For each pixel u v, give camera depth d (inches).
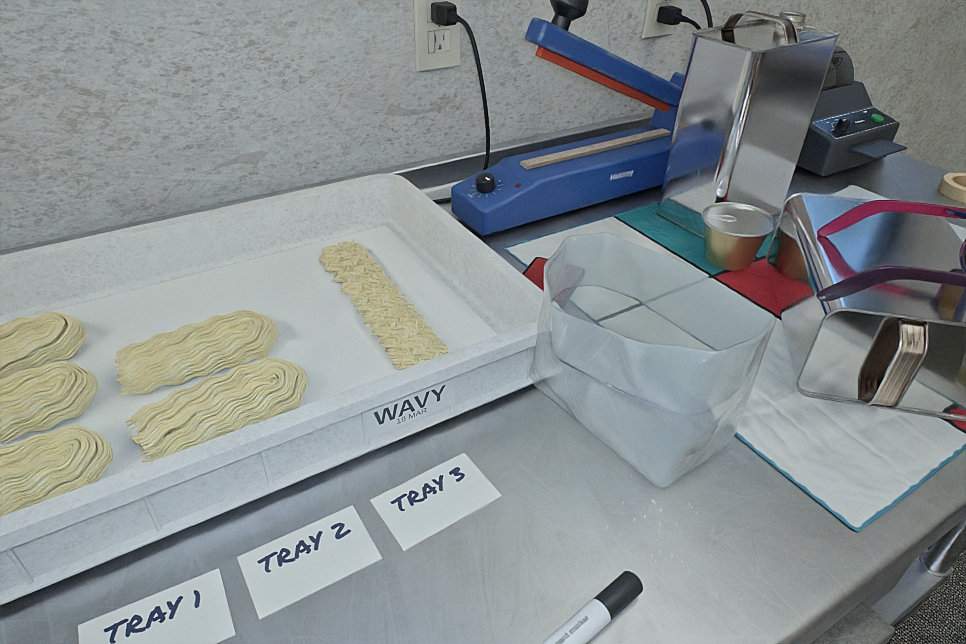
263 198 30.52
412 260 31.08
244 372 22.62
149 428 20.67
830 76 42.60
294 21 30.95
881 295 22.95
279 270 30.11
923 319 21.76
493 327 26.99
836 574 18.70
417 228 31.74
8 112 26.94
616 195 37.06
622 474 21.48
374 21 32.95
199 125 31.13
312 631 17.02
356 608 17.56
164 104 29.86
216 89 30.69
